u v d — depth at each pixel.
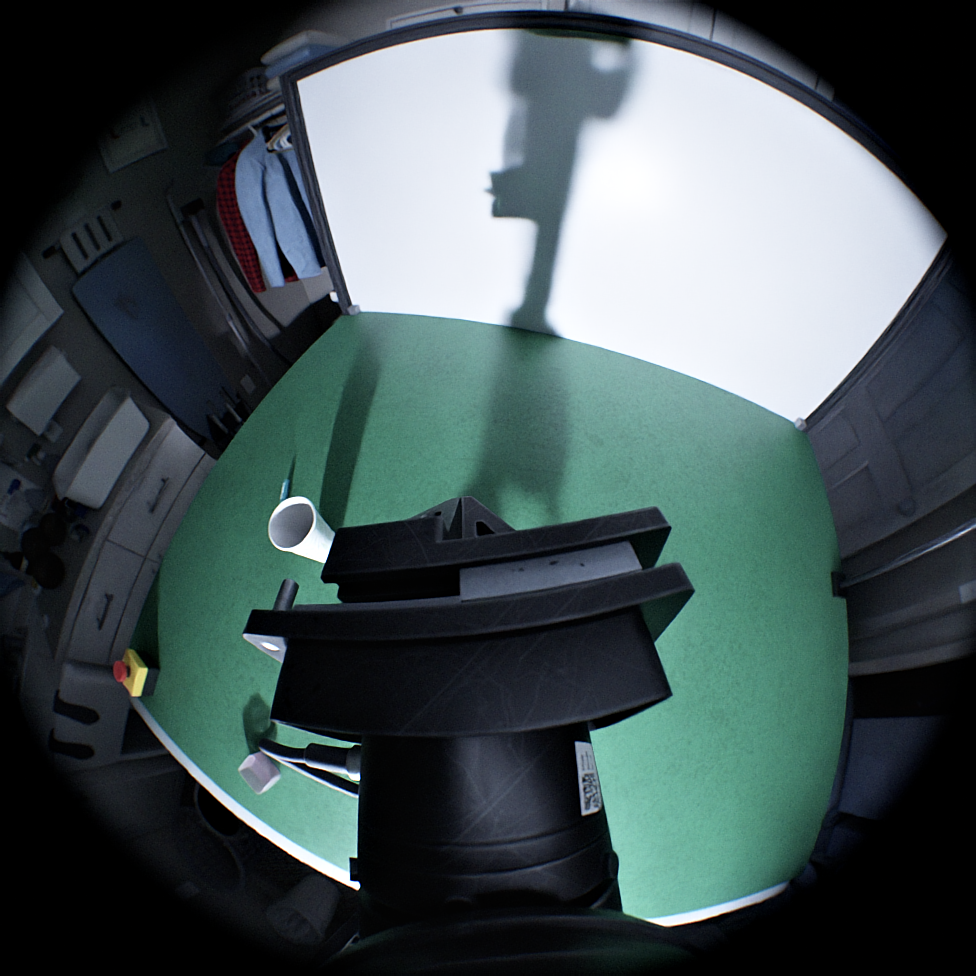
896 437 0.548
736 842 0.165
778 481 0.518
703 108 0.180
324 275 1.466
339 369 0.673
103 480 0.456
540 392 0.624
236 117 0.422
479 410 0.596
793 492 0.503
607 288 0.578
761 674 0.324
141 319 0.632
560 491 0.505
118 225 0.337
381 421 0.582
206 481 0.510
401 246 0.612
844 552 0.774
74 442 0.427
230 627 0.367
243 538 0.450
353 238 0.604
